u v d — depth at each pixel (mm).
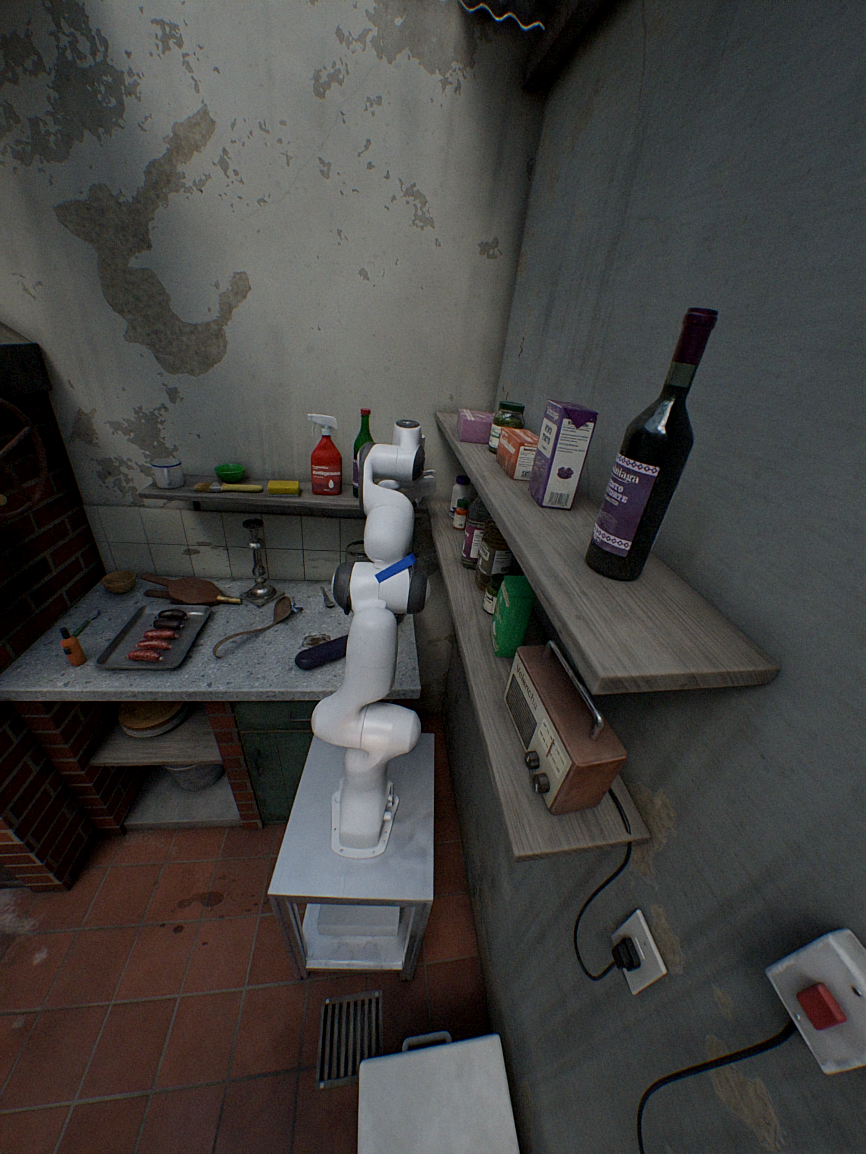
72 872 1331
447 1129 795
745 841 407
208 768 1604
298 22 880
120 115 911
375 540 826
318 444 1301
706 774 466
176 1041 1062
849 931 301
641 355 617
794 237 374
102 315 1116
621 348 671
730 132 446
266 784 1445
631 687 353
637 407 627
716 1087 412
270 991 1188
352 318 1233
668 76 549
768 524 403
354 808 963
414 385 1367
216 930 1298
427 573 1773
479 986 1269
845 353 331
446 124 1022
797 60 364
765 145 402
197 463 1381
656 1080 501
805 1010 302
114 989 1130
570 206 864
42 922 1231
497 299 1267
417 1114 809
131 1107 947
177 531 1481
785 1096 340
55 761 1226
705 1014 436
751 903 394
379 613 805
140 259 1066
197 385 1256
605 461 716
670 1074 448
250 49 891
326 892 877
